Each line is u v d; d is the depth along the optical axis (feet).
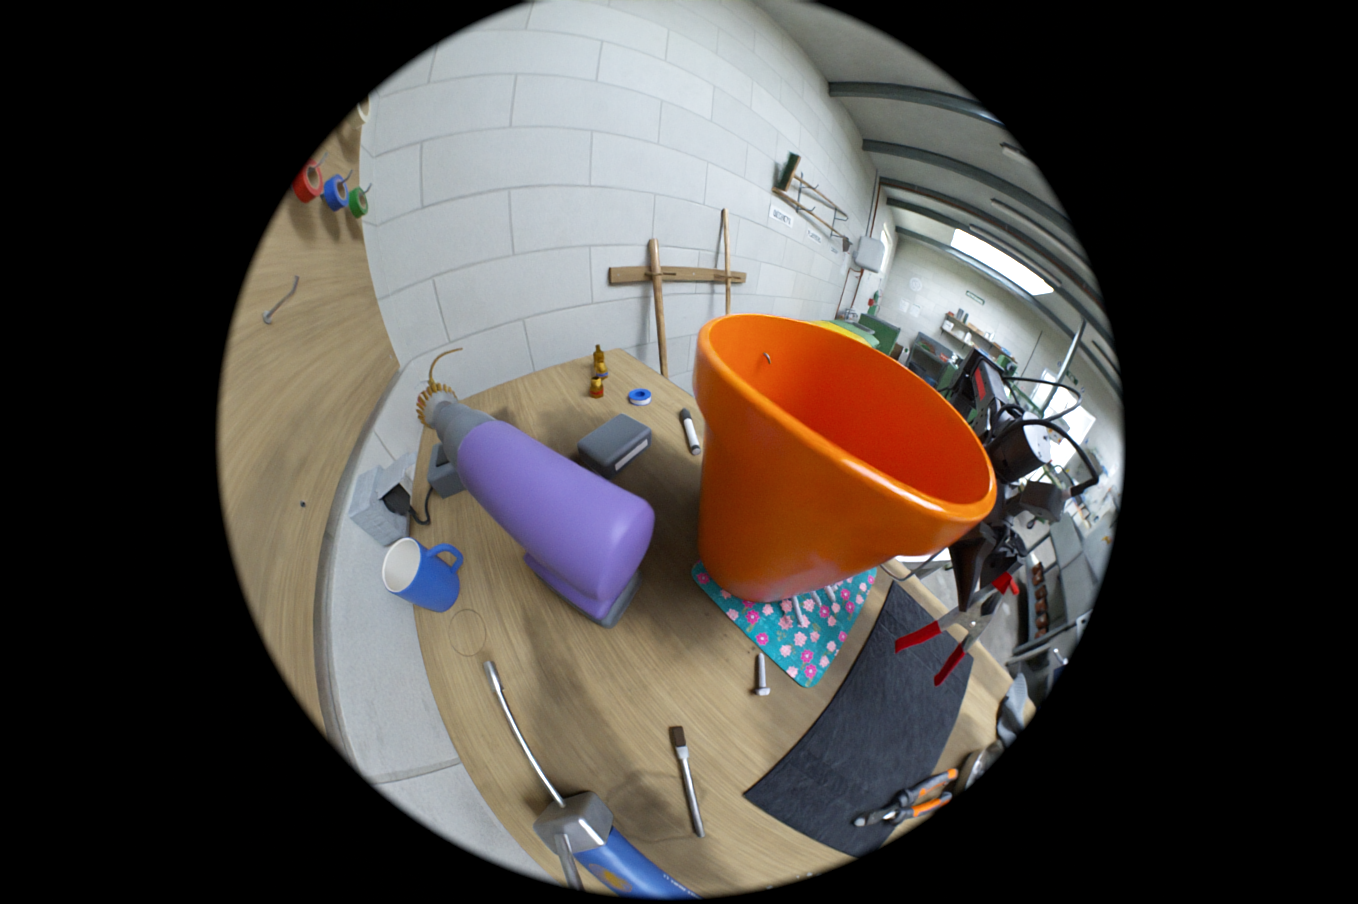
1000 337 5.660
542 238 1.740
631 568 0.377
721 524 0.614
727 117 1.517
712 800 0.240
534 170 1.213
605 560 0.285
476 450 0.386
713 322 0.584
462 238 1.247
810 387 0.913
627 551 0.323
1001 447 0.367
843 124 1.958
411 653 0.407
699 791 0.276
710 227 2.737
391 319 1.095
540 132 0.942
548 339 2.463
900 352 12.835
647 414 1.790
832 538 0.332
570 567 0.289
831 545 0.344
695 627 0.793
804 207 3.186
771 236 3.454
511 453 0.383
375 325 0.792
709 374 0.399
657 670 0.658
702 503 0.763
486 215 1.255
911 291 10.249
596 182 1.624
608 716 0.503
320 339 0.297
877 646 0.617
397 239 0.808
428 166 0.569
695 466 1.441
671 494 1.281
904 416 0.630
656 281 2.648
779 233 3.507
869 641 0.646
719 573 0.809
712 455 0.553
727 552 0.655
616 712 0.519
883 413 0.717
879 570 0.916
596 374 2.103
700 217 2.551
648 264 2.637
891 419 0.686
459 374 1.961
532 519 0.316
